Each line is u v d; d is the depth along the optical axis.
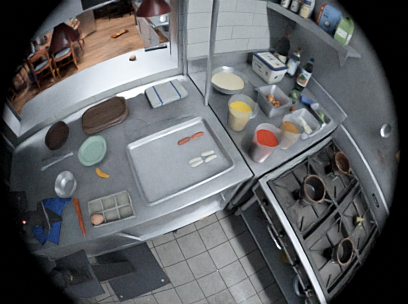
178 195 0.686
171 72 1.043
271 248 1.179
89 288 0.488
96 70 1.028
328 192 0.790
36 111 0.830
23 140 0.764
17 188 0.593
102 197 0.631
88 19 3.216
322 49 0.852
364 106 0.713
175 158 0.764
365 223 0.718
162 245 1.345
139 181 0.695
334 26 0.591
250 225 1.282
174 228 1.206
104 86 0.931
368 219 0.729
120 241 0.907
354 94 0.760
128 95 0.960
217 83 0.960
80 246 0.701
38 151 0.733
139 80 0.982
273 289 1.131
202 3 0.722
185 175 0.727
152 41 2.129
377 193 0.677
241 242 1.386
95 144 0.774
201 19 0.809
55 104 0.858
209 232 1.429
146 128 0.843
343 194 0.837
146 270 1.201
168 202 0.669
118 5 3.819
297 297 0.917
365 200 0.758
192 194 0.691
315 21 0.750
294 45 1.063
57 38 0.378
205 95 0.873
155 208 0.652
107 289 1.051
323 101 1.011
